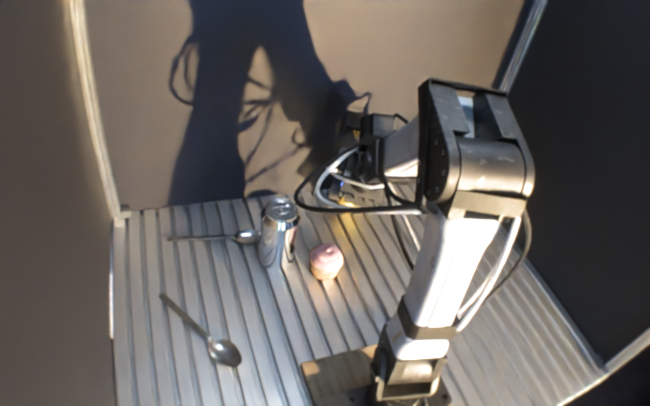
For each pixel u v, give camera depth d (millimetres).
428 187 370
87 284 488
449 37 735
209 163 762
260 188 851
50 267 350
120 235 724
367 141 629
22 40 296
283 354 617
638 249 611
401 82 777
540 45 757
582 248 730
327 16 632
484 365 655
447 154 334
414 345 445
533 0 725
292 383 585
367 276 770
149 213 777
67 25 457
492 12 720
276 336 638
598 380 656
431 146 366
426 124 374
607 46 612
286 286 727
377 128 649
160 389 537
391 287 751
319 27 642
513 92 853
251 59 643
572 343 713
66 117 459
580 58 673
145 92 616
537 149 813
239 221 805
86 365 412
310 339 645
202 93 656
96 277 548
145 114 643
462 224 364
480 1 695
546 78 759
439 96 370
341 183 785
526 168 346
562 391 633
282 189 874
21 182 295
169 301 642
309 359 620
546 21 729
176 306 636
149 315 633
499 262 381
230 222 799
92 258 540
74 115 502
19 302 261
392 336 472
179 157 728
